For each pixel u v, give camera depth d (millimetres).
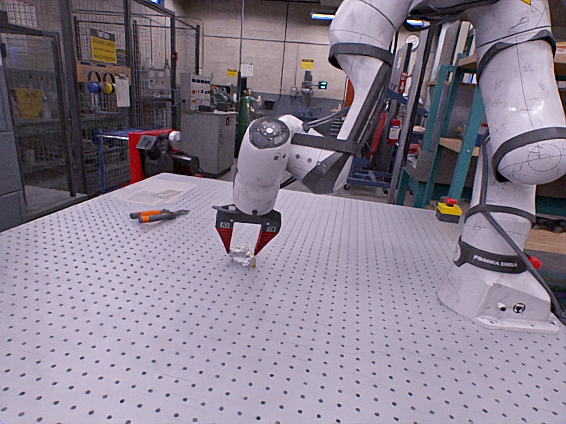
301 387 502
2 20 1349
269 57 8856
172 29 4376
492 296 685
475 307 696
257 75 9040
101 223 1002
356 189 5179
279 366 537
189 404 459
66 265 769
